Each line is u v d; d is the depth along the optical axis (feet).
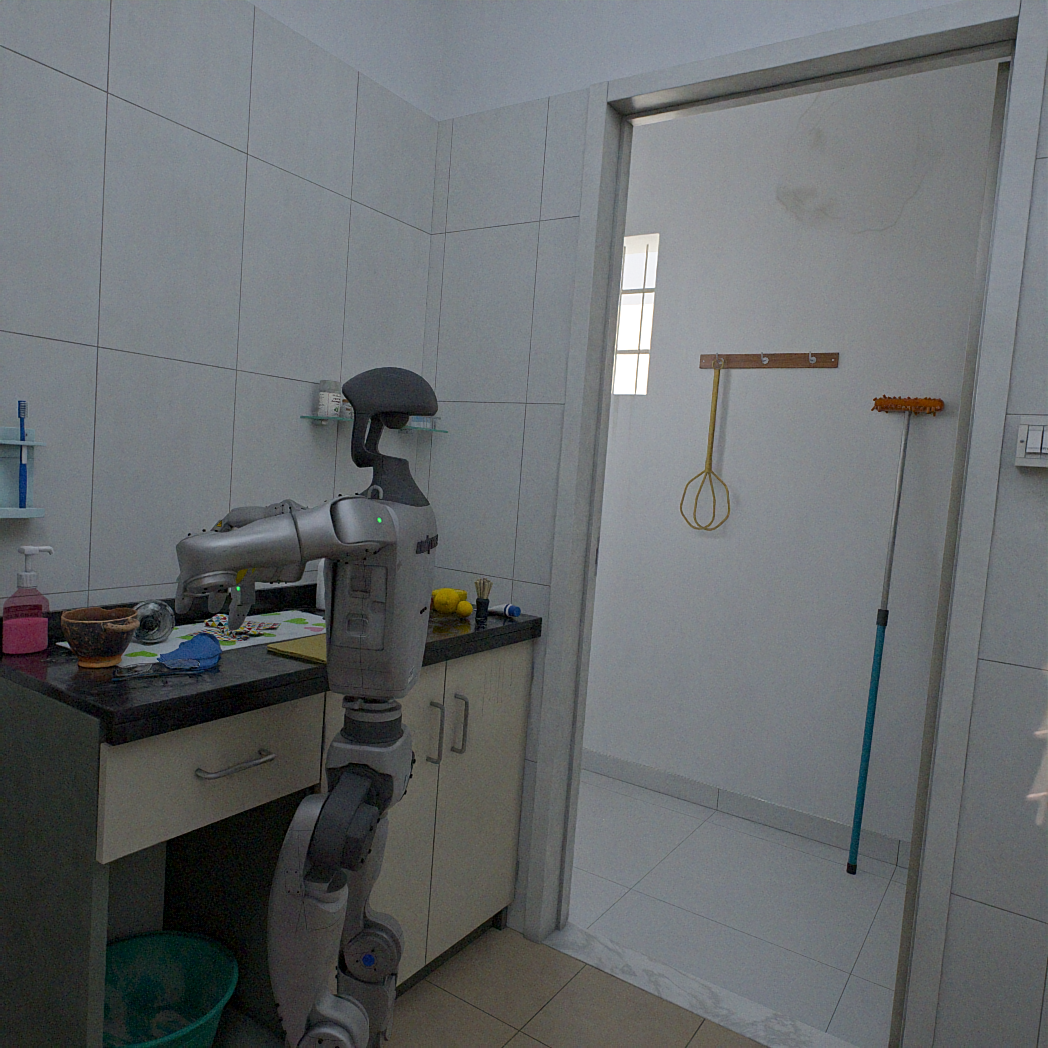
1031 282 4.678
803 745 9.020
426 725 5.516
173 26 4.994
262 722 4.326
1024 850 4.742
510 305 6.702
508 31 6.701
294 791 4.568
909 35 4.971
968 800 4.899
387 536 3.557
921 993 5.019
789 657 9.090
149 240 5.004
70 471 4.743
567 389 6.359
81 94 4.583
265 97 5.596
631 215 10.084
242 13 5.382
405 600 3.698
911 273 8.338
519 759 6.587
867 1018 5.981
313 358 6.186
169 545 5.328
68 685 3.870
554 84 6.463
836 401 8.767
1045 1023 4.698
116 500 4.995
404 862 5.466
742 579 9.375
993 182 5.174
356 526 3.424
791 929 7.107
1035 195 4.660
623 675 10.247
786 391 9.062
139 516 5.132
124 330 4.929
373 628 3.693
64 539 4.754
